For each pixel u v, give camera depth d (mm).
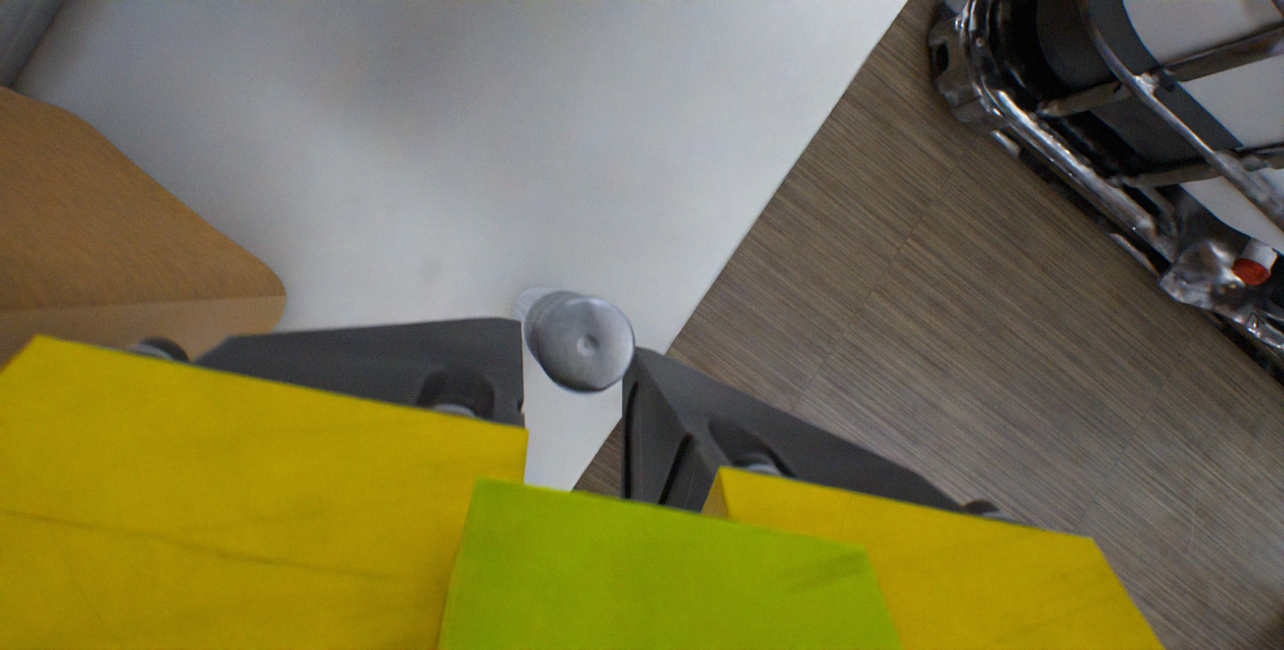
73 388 69
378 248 242
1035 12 1138
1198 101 917
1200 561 1325
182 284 158
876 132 1204
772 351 1185
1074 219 1265
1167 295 1299
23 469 61
